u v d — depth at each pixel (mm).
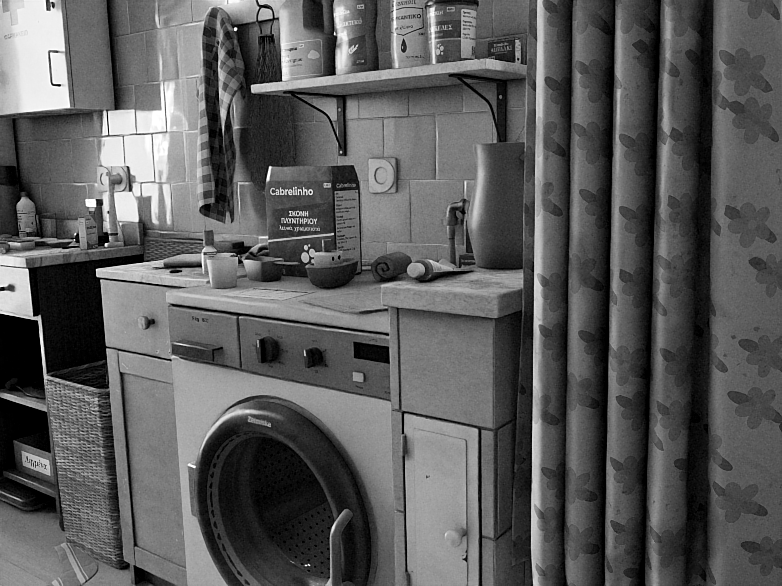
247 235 2286
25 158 2951
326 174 1651
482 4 1728
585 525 966
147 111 2477
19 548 2341
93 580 2148
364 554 1327
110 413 2115
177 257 1968
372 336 1272
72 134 2744
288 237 1731
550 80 899
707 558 915
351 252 1713
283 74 1913
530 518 1115
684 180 847
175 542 1953
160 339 1861
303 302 1407
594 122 890
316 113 2060
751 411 865
